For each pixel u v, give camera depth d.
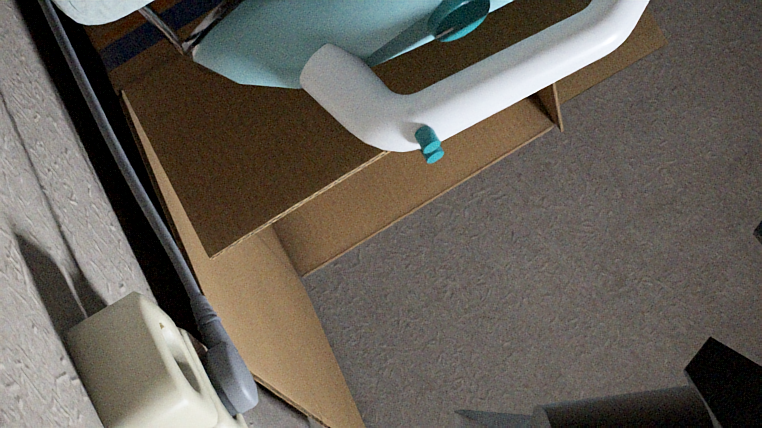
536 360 1.987
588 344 1.982
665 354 1.958
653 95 2.090
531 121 1.510
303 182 0.935
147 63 1.005
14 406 0.514
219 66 0.812
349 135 0.940
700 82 2.084
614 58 1.973
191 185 0.957
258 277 1.227
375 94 0.775
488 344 2.007
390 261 2.074
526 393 1.974
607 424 0.158
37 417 0.535
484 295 2.032
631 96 2.095
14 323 0.575
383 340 2.035
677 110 2.075
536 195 2.069
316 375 1.286
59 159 0.881
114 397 0.631
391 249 2.080
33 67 0.971
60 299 0.679
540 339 1.996
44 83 0.981
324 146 0.942
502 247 2.051
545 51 0.767
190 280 0.753
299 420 1.419
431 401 1.994
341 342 2.045
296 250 1.521
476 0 0.785
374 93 0.775
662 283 1.993
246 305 1.092
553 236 2.044
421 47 0.952
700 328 1.962
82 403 0.614
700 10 2.122
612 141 2.077
